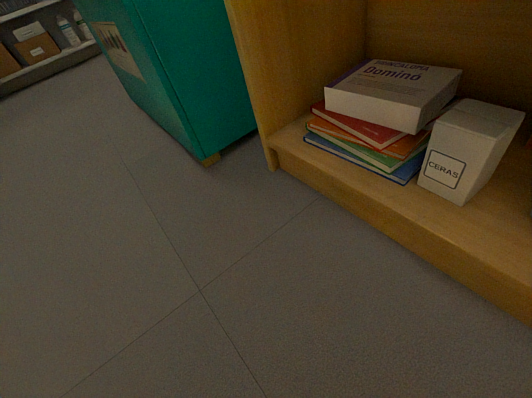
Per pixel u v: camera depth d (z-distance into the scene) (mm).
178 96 492
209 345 343
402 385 267
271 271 399
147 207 579
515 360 257
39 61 1953
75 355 375
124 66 695
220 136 595
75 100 1381
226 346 337
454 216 292
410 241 357
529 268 236
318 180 466
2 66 1841
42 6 1803
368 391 271
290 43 424
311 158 423
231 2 337
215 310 376
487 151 239
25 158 973
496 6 341
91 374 350
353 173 378
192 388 312
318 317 336
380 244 387
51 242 575
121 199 625
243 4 348
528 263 239
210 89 523
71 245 551
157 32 418
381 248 382
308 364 302
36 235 607
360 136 367
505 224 271
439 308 309
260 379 302
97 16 597
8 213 713
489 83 399
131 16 386
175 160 689
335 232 420
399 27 459
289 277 385
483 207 291
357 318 324
